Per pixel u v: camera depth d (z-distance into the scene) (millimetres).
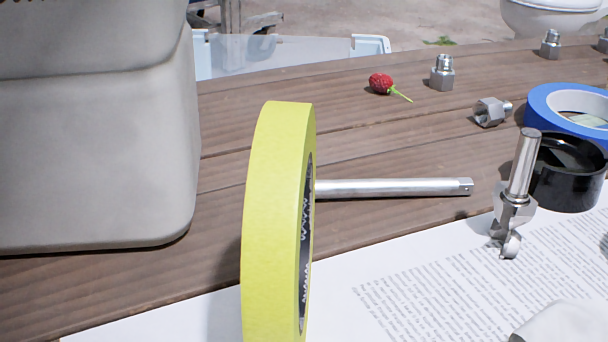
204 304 330
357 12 3045
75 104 286
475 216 417
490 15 3240
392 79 550
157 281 341
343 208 411
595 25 2571
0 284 325
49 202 318
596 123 552
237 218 392
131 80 288
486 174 463
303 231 314
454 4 3331
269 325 225
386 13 3073
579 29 2335
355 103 535
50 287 328
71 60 270
